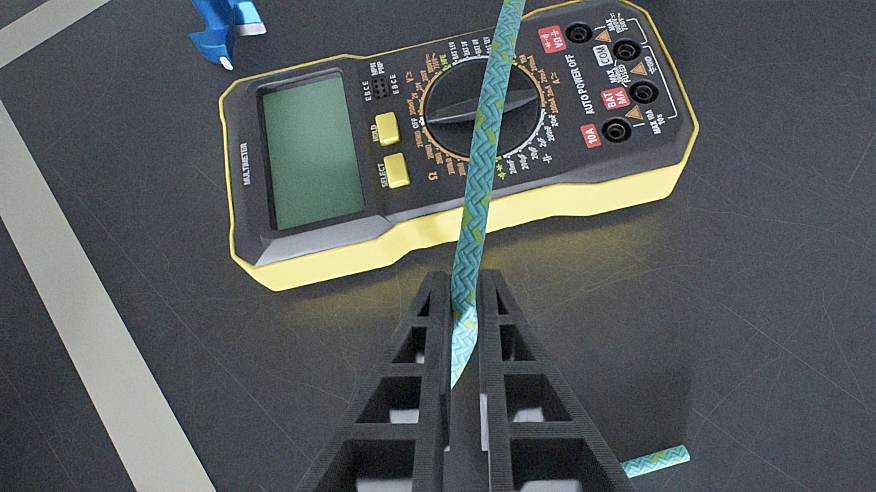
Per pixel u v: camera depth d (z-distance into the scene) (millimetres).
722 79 237
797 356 196
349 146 206
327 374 211
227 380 214
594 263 215
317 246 193
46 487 208
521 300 213
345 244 194
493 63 114
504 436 78
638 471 184
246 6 260
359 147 201
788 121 227
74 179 254
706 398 194
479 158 107
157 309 228
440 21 264
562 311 210
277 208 201
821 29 241
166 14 284
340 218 192
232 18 260
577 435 77
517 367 90
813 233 210
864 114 225
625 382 199
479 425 199
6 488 209
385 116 204
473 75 210
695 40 245
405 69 213
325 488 75
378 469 82
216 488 201
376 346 213
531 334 97
